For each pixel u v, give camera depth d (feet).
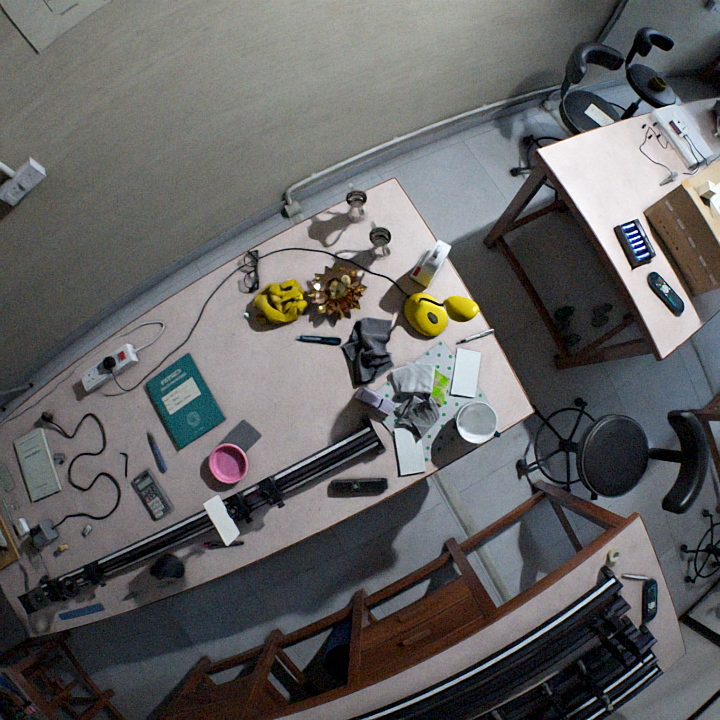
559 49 5.326
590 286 6.815
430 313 3.687
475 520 6.420
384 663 3.863
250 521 3.390
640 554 3.566
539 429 6.145
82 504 3.646
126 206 4.557
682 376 6.638
